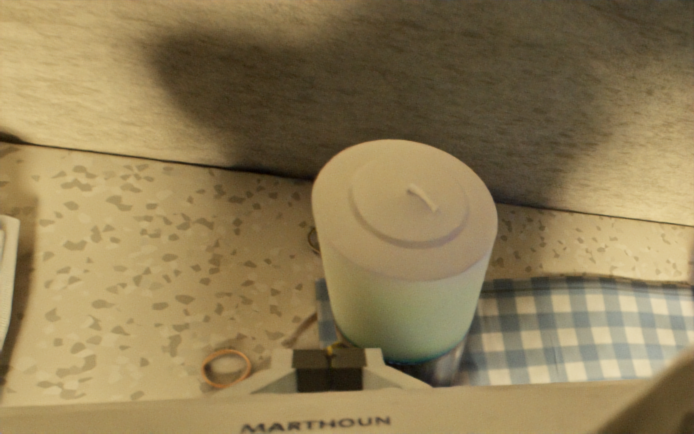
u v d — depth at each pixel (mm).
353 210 168
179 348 264
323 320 294
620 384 169
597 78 294
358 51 259
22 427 101
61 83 251
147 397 252
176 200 290
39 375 240
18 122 265
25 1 218
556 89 297
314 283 302
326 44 253
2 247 240
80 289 258
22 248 256
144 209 283
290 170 320
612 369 352
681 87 309
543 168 351
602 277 377
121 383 250
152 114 272
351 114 291
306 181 323
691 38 281
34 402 236
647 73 296
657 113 324
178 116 276
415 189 167
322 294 299
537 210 381
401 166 178
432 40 260
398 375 164
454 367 266
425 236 172
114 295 263
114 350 254
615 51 281
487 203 191
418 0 242
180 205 290
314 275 303
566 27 264
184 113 275
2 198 260
